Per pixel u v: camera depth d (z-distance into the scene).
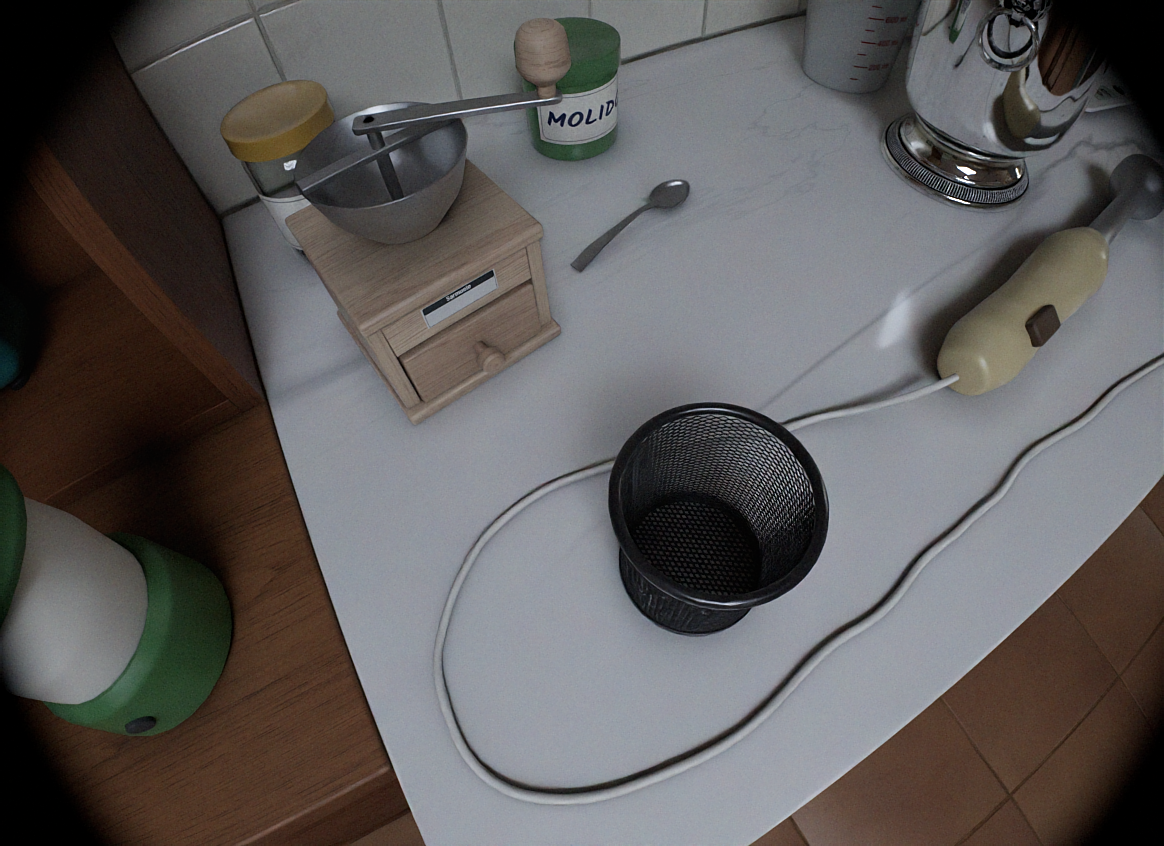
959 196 0.453
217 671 0.289
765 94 0.546
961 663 0.286
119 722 0.244
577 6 0.510
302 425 0.373
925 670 0.285
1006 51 0.337
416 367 0.336
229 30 0.379
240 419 0.378
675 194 0.470
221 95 0.413
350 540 0.333
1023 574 0.307
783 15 0.632
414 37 0.460
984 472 0.339
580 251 0.442
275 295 0.434
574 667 0.295
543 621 0.307
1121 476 0.333
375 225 0.276
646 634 0.301
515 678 0.293
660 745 0.275
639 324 0.405
